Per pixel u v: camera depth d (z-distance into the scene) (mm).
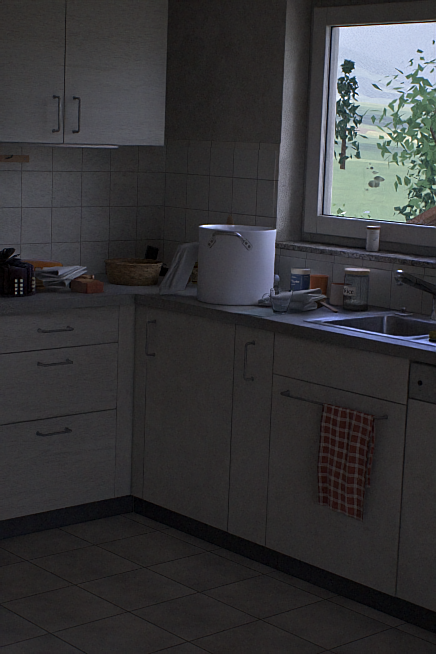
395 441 3953
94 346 4803
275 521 4395
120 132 5053
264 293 4674
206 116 5423
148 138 5150
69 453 4795
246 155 5238
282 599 4226
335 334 4086
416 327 4435
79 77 4889
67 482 4807
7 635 3843
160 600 4177
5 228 5161
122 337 4885
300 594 4278
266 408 4388
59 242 5345
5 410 4578
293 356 4268
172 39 5556
